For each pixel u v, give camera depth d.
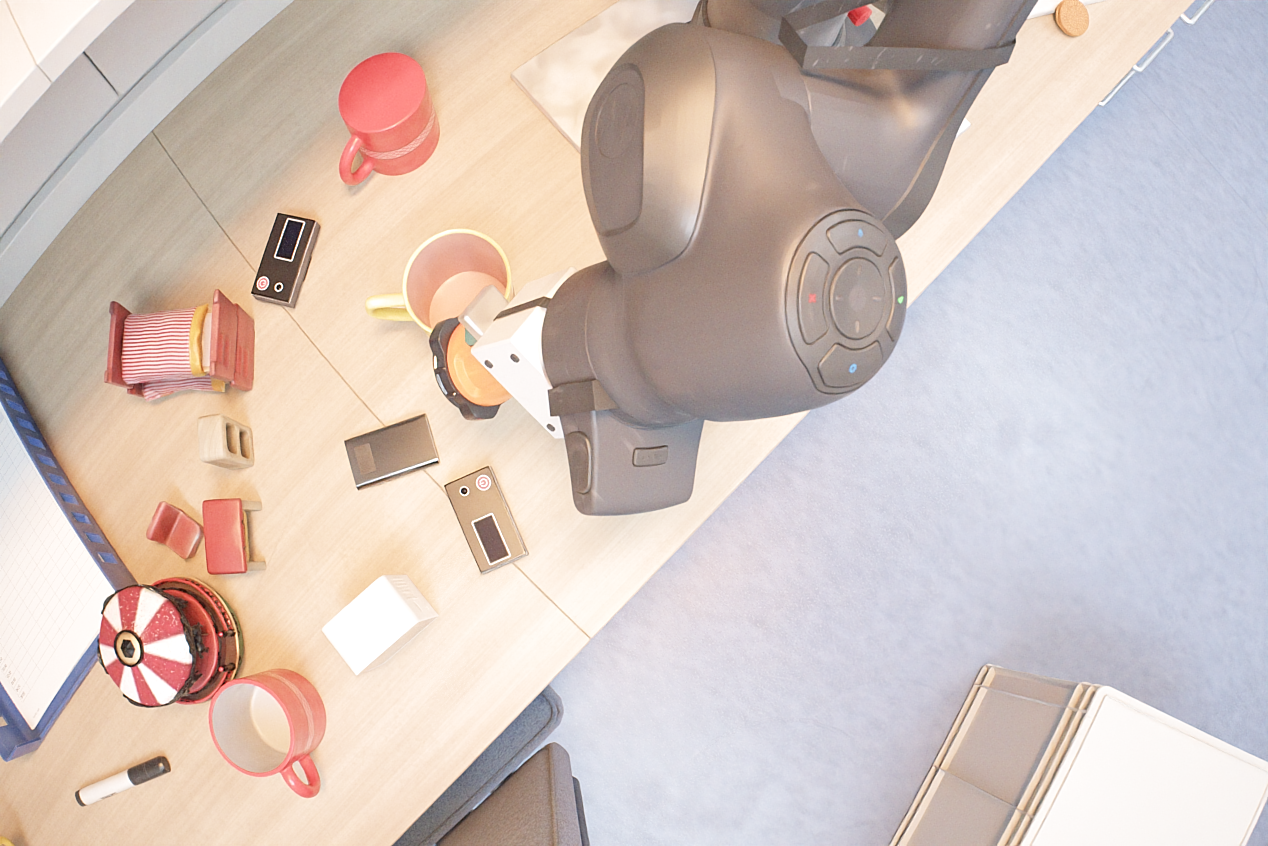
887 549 1.578
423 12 0.809
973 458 1.637
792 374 0.351
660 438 0.466
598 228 0.388
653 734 1.446
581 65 0.820
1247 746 1.652
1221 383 1.778
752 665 1.499
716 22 0.683
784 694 1.500
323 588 0.704
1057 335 1.715
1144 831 1.143
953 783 1.430
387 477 0.722
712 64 0.359
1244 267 1.846
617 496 0.457
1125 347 1.742
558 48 0.819
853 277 0.354
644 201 0.361
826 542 1.559
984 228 1.724
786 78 0.382
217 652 0.625
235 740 0.610
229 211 0.738
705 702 1.472
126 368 0.625
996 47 0.402
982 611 1.591
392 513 0.728
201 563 0.681
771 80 0.375
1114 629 1.635
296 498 0.712
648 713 1.451
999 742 1.369
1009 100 0.916
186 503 0.687
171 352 0.631
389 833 0.675
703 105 0.357
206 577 0.680
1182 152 1.866
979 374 1.668
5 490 0.631
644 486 0.466
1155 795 1.155
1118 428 1.708
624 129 0.373
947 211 0.876
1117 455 1.697
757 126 0.360
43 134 0.555
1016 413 1.669
